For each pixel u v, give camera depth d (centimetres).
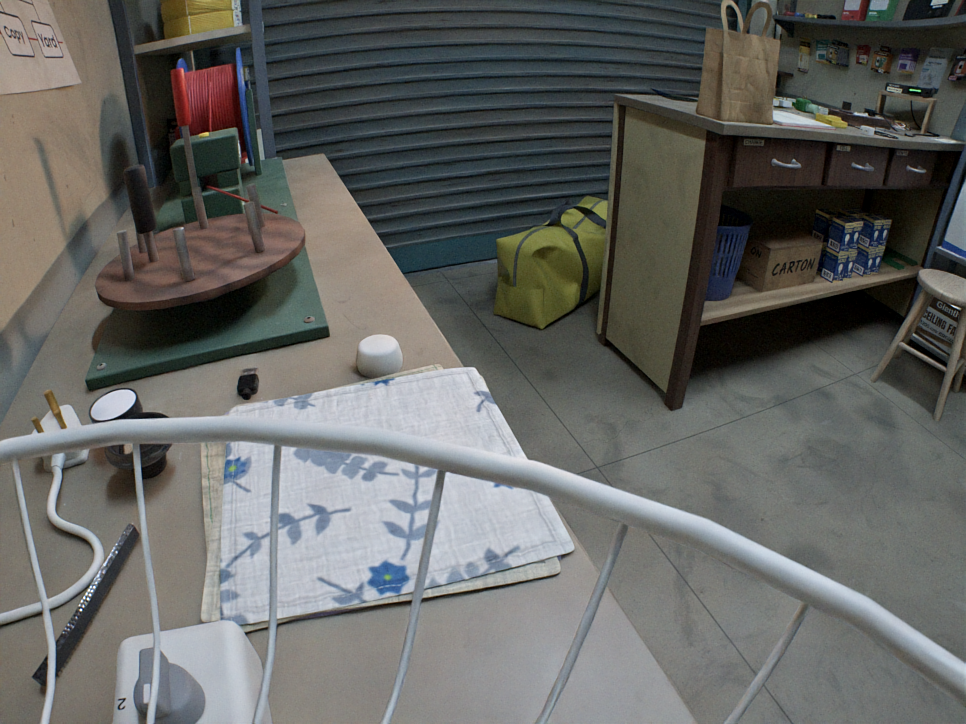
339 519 30.2
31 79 50.3
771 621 109.8
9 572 25.7
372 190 238.3
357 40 201.2
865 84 208.9
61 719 19.4
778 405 175.9
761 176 137.4
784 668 99.3
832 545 125.6
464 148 242.8
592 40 233.5
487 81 229.4
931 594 108.2
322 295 54.3
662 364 174.9
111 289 44.1
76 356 46.1
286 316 48.3
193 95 77.8
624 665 23.0
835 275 181.8
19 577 25.5
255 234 47.9
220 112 80.1
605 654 23.6
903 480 141.8
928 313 188.1
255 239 48.2
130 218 83.2
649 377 183.5
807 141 136.8
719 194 136.8
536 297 211.1
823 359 199.1
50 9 57.3
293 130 211.6
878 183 157.7
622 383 188.3
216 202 67.0
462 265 271.1
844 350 204.7
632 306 184.2
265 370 43.4
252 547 28.3
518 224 272.7
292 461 34.0
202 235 54.1
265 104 105.0
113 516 30.1
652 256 167.3
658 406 177.4
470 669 23.2
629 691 21.9
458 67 221.8
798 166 134.6
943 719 85.4
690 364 166.6
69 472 33.1
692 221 145.8
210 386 41.7
